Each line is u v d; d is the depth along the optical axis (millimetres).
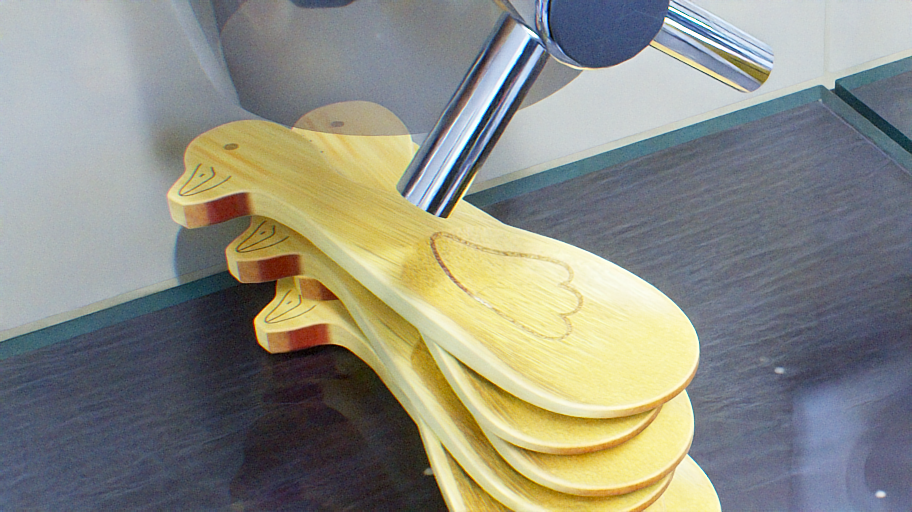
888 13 559
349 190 411
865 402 440
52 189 433
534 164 510
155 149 443
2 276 436
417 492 409
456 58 479
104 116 432
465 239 401
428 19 469
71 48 419
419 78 475
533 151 508
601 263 395
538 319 387
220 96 446
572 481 367
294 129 445
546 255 398
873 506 411
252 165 418
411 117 480
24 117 421
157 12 427
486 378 371
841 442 428
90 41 421
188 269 464
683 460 404
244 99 450
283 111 458
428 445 390
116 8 421
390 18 462
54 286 445
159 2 426
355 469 414
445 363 378
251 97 451
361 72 465
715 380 444
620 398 366
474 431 388
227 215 411
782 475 418
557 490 368
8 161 424
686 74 525
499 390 378
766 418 434
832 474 419
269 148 424
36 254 438
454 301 389
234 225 465
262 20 443
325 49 456
